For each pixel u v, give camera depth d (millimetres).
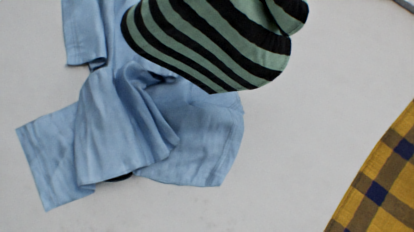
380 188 649
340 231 633
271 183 652
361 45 708
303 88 689
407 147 664
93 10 699
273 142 667
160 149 638
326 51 705
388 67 698
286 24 386
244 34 396
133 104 640
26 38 711
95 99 618
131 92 631
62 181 650
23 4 726
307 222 637
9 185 651
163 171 654
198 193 648
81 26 701
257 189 649
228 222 637
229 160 658
